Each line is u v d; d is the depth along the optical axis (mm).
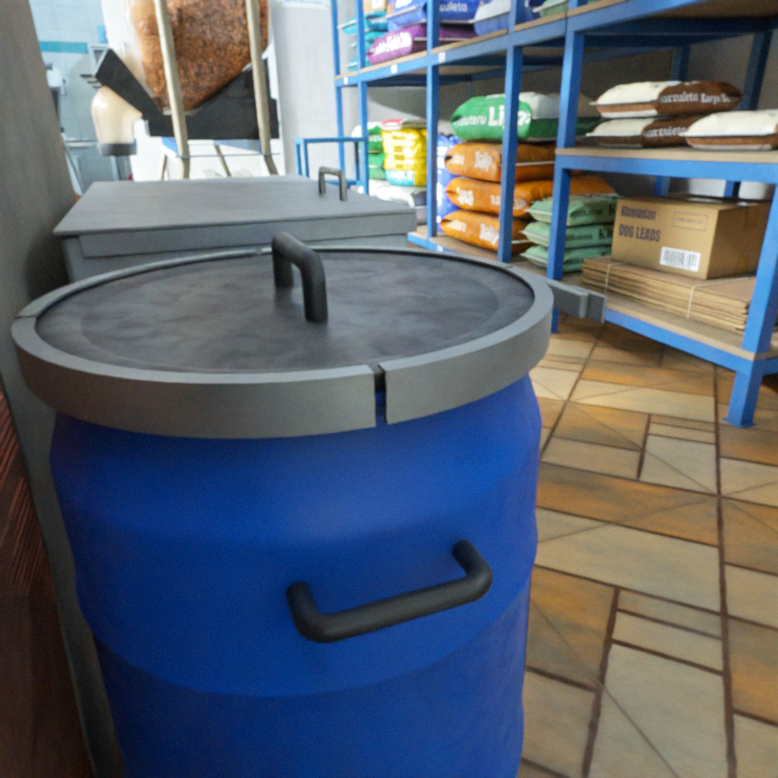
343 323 411
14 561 505
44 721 529
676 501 1255
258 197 960
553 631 943
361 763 407
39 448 635
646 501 1256
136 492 350
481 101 2622
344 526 339
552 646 917
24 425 592
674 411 1638
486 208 2742
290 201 900
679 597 1006
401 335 385
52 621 603
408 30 3088
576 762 755
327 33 4143
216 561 342
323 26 4121
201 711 392
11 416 563
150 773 450
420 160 3567
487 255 2655
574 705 826
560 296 482
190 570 349
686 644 918
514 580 443
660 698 834
